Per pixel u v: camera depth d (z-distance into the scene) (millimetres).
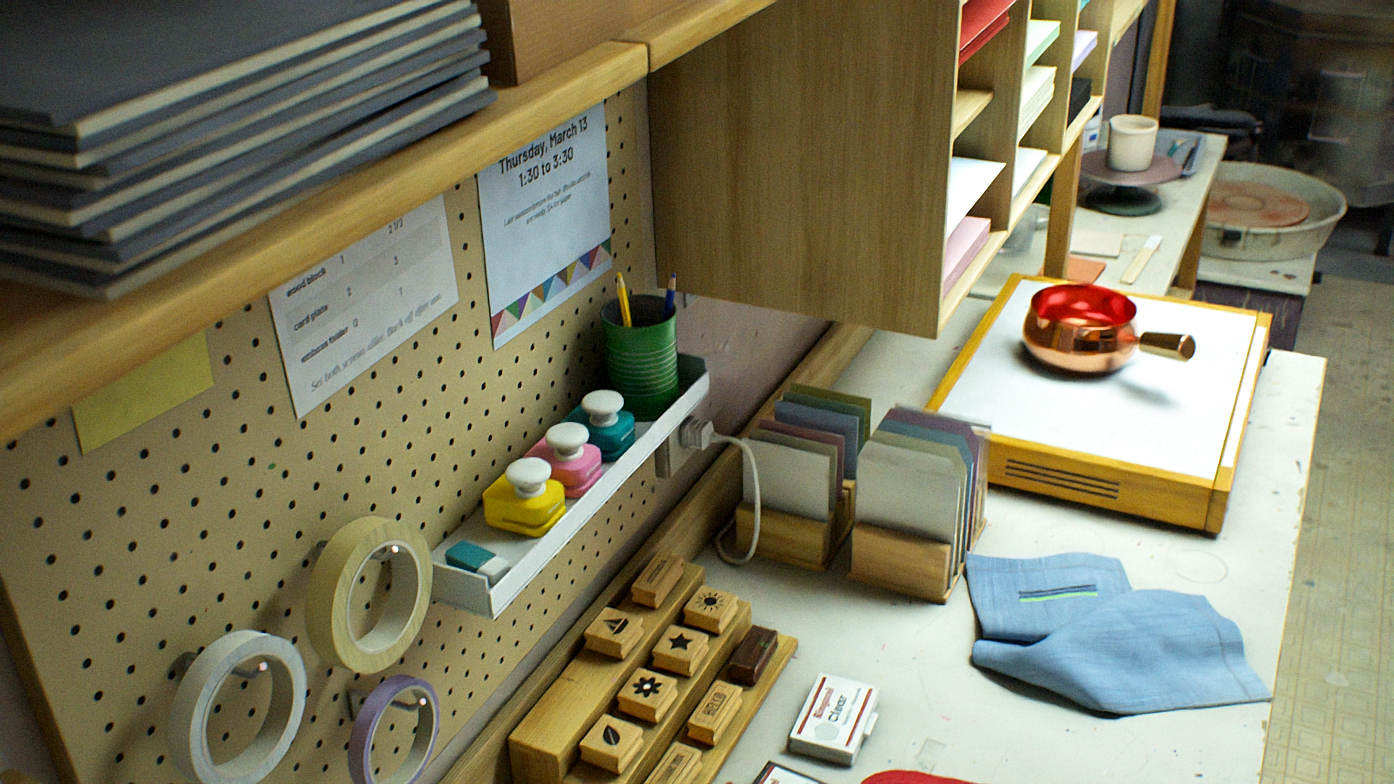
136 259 471
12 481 694
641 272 1312
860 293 1287
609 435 1161
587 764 1229
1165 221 2525
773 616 1475
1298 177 3556
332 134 561
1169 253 2395
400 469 1008
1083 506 1642
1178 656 1381
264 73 512
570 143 1138
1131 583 1506
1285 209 3407
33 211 457
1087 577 1494
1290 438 1764
